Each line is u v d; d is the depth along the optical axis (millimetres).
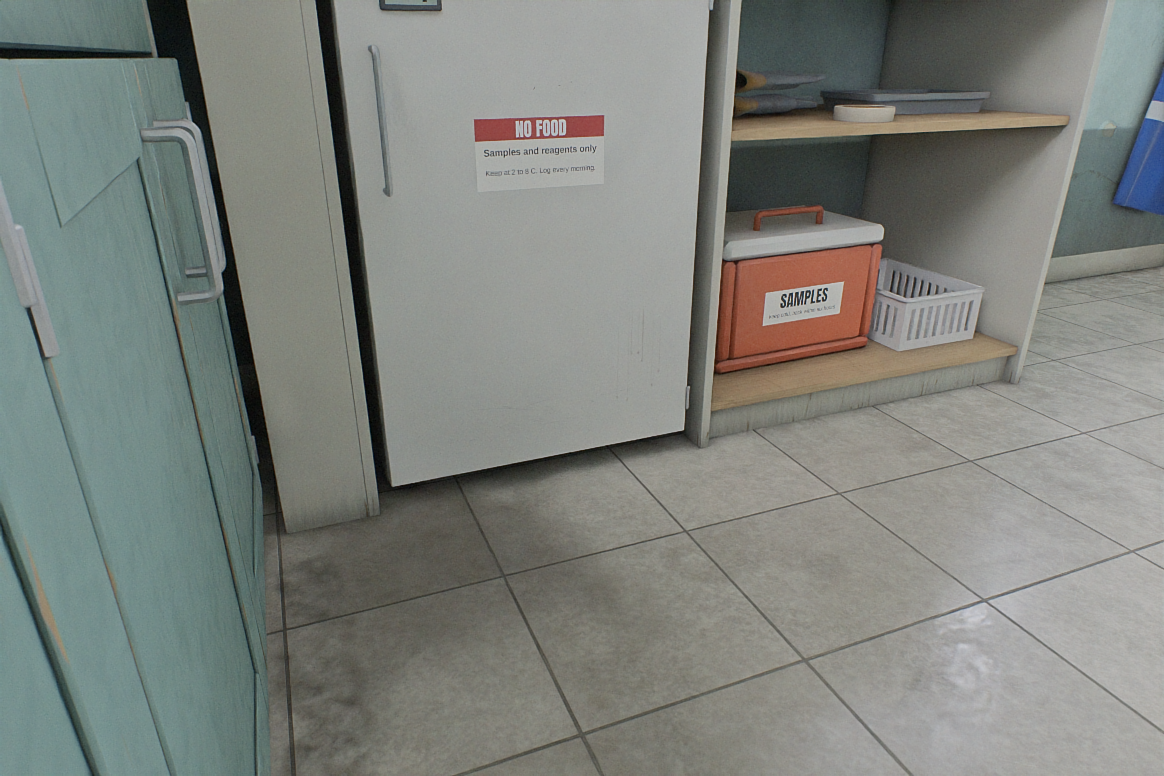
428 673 921
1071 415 1572
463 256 1124
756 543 1164
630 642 968
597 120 1123
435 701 881
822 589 1063
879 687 898
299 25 942
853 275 1594
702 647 959
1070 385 1714
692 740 829
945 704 874
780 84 1460
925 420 1553
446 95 1031
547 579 1085
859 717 857
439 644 966
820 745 823
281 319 1066
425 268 1109
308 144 996
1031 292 1645
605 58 1093
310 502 1186
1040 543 1161
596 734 837
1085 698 881
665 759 807
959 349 1681
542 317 1210
